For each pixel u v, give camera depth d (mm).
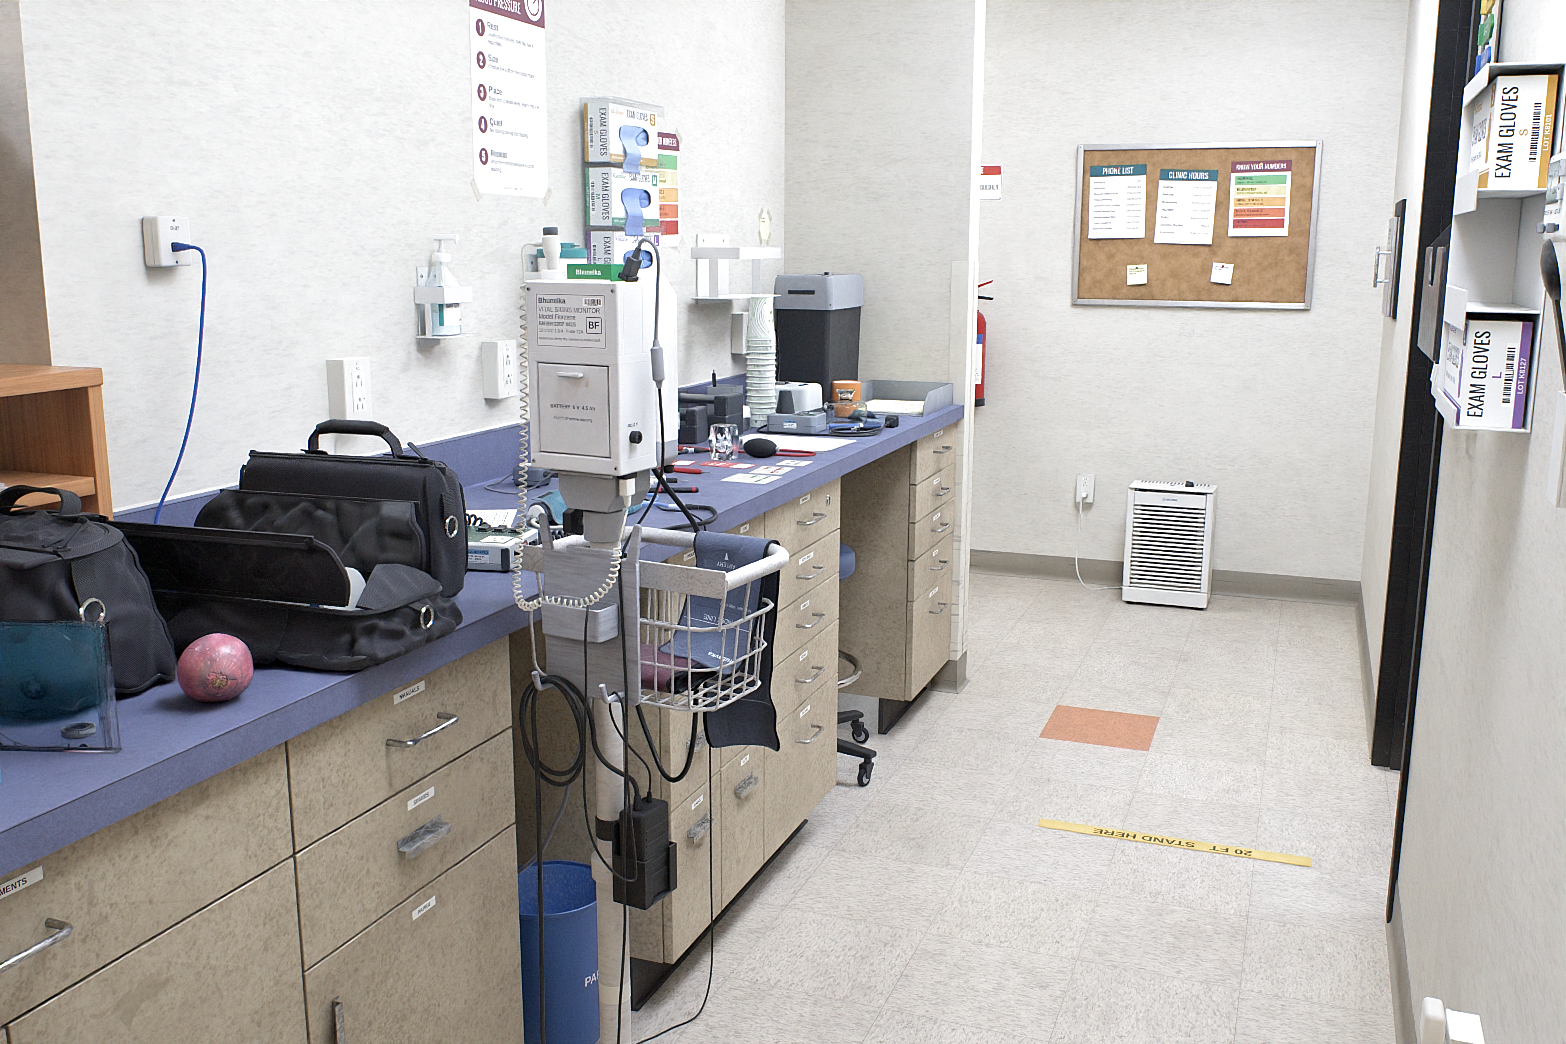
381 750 1608
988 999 2544
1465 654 2032
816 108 4126
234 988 1404
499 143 2739
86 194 1828
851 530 3850
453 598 1847
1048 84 5408
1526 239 1717
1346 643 4846
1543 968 1279
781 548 1798
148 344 1948
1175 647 4792
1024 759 3741
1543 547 1461
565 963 2306
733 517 2507
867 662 3905
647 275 1619
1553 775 1310
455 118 2596
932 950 2722
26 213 1767
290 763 1461
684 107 3515
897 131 4051
